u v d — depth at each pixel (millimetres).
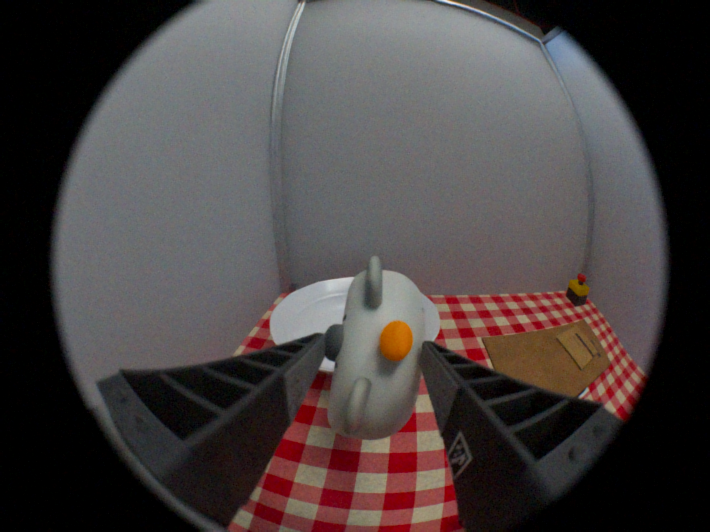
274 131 419
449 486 115
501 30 167
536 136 352
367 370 98
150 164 136
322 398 264
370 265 111
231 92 243
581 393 136
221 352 297
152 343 153
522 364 271
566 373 205
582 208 382
